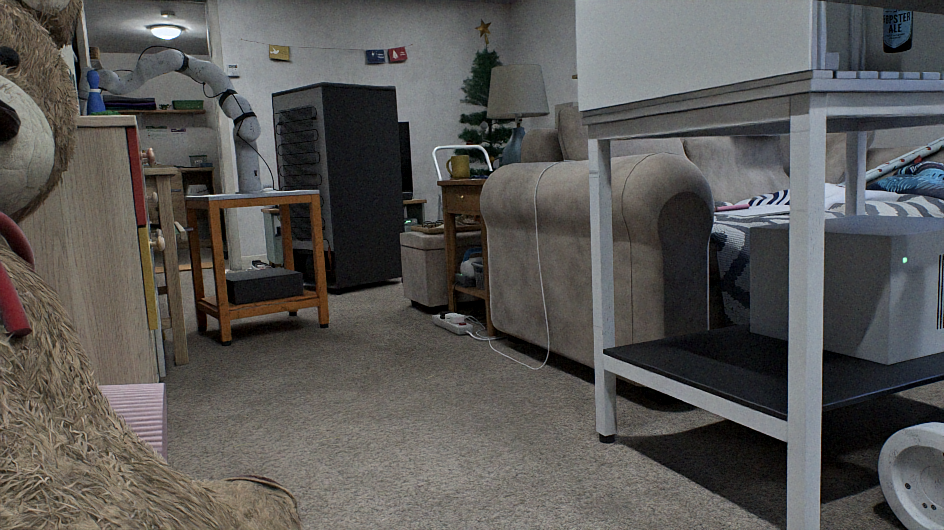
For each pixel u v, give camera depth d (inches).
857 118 72.79
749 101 44.30
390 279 172.55
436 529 49.78
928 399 70.55
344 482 58.28
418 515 51.96
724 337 63.99
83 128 54.72
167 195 96.69
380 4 218.00
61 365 24.06
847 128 72.32
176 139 297.88
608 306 61.98
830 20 72.30
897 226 57.97
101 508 20.25
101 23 234.03
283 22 206.39
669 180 68.06
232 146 203.78
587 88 59.25
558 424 68.96
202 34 258.97
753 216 80.37
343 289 160.68
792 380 43.35
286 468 61.75
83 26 160.15
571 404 74.58
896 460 46.19
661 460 59.37
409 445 65.56
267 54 205.38
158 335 84.05
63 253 54.98
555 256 84.07
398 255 164.06
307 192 115.53
